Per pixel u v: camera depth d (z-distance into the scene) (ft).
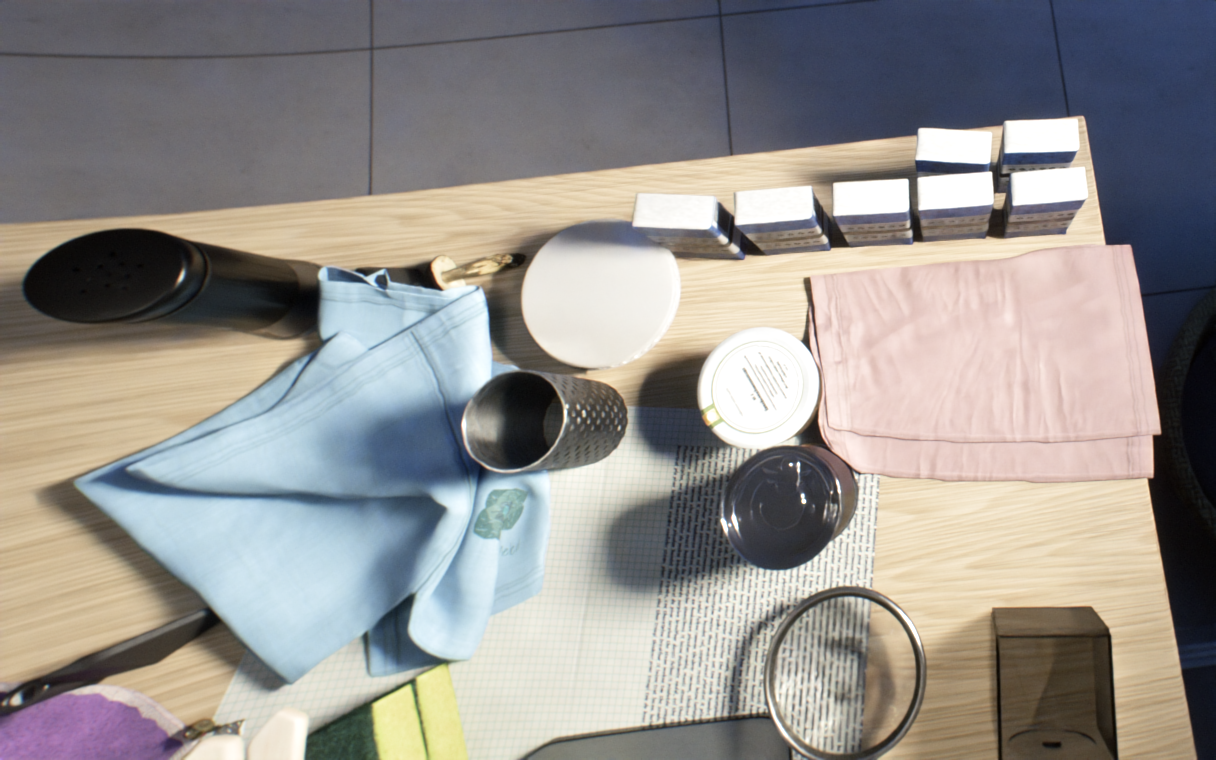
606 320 2.140
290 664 2.040
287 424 2.162
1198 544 4.542
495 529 2.081
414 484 2.014
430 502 2.092
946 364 2.246
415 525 2.077
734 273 2.307
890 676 2.093
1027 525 2.173
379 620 2.092
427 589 2.020
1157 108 5.086
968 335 2.264
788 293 2.297
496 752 2.049
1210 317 4.322
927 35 5.172
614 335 2.135
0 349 2.249
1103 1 5.236
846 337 2.257
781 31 5.163
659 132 5.010
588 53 5.112
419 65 5.079
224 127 4.975
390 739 1.865
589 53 5.112
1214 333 4.622
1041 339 2.264
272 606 2.073
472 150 4.969
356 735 1.822
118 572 2.141
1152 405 2.242
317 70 5.061
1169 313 4.813
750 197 1.988
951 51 5.151
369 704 1.952
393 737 1.873
